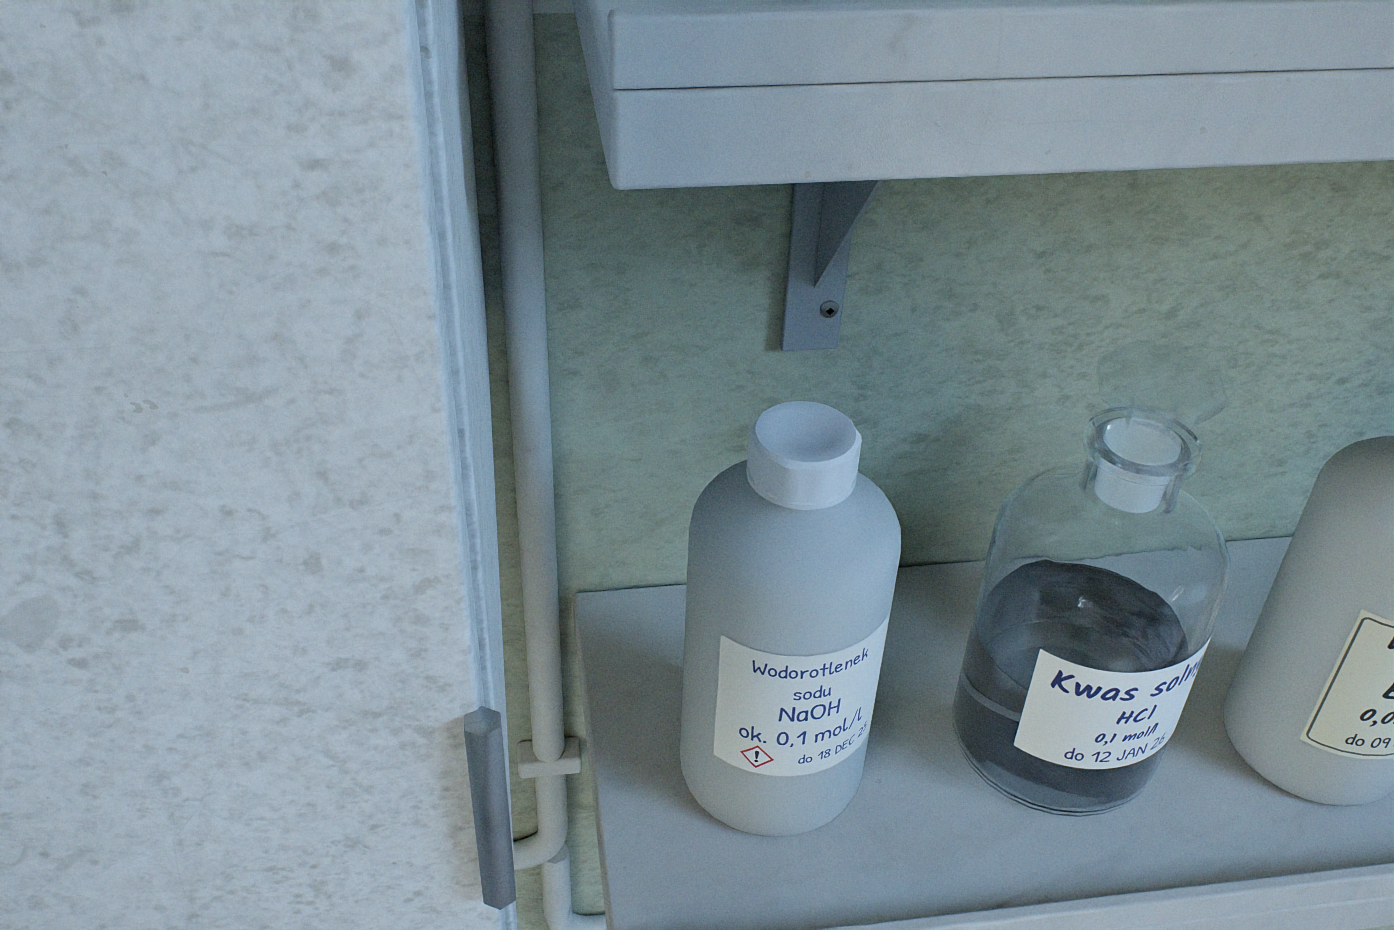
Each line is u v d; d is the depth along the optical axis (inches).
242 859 9.41
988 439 23.93
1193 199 21.39
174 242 6.43
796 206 20.13
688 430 22.80
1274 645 20.78
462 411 8.22
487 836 9.34
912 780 21.59
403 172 6.38
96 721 8.36
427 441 7.39
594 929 30.90
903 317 21.99
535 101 18.36
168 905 9.61
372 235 6.56
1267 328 23.28
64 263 6.42
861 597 17.66
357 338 6.92
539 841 28.57
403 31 5.98
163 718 8.43
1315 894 19.83
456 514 7.76
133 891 9.45
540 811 27.88
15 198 6.18
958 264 21.50
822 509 17.57
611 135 10.72
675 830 20.69
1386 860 20.72
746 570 17.47
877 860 20.40
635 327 21.34
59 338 6.66
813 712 18.76
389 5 5.89
